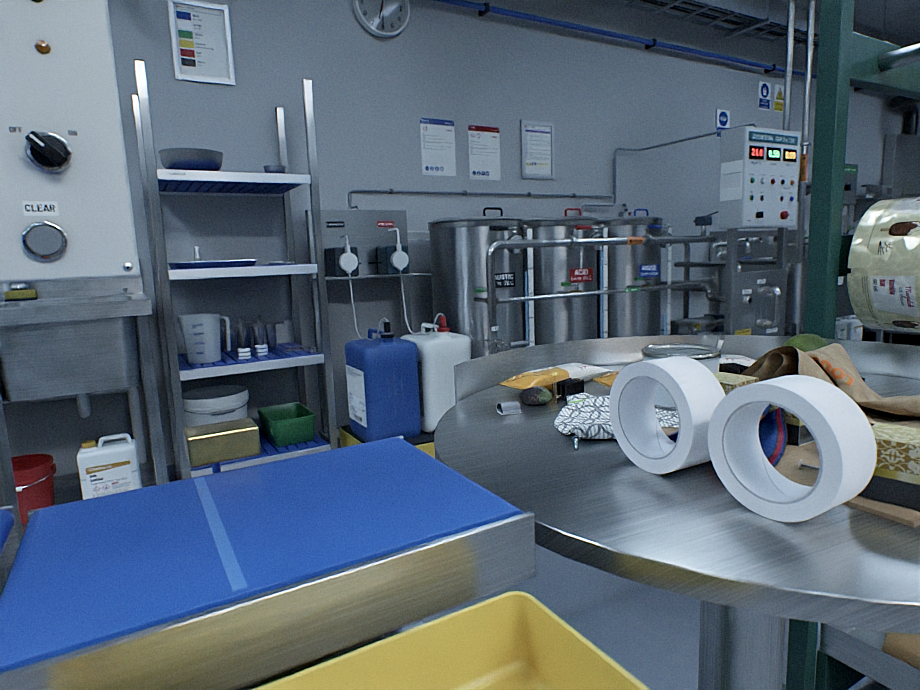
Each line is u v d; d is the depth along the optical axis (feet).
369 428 7.777
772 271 10.998
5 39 1.370
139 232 8.327
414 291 10.598
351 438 8.280
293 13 9.035
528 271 9.484
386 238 9.695
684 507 1.581
